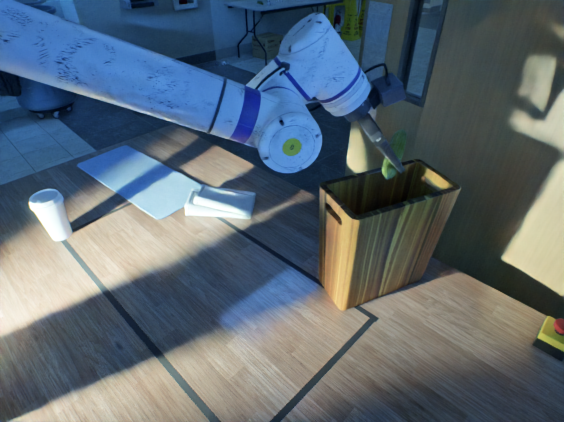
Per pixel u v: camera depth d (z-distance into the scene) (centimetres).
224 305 97.9
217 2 502.0
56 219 112.0
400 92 70.6
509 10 89.9
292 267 109.3
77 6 388.3
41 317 93.7
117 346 87.6
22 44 42.1
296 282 104.7
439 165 123.1
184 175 149.6
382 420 75.0
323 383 81.2
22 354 85.3
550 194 97.1
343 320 94.6
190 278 105.3
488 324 94.0
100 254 112.5
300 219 127.7
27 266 107.9
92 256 111.8
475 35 98.8
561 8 81.1
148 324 92.7
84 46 44.5
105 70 45.7
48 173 149.7
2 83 309.8
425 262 100.6
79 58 44.4
